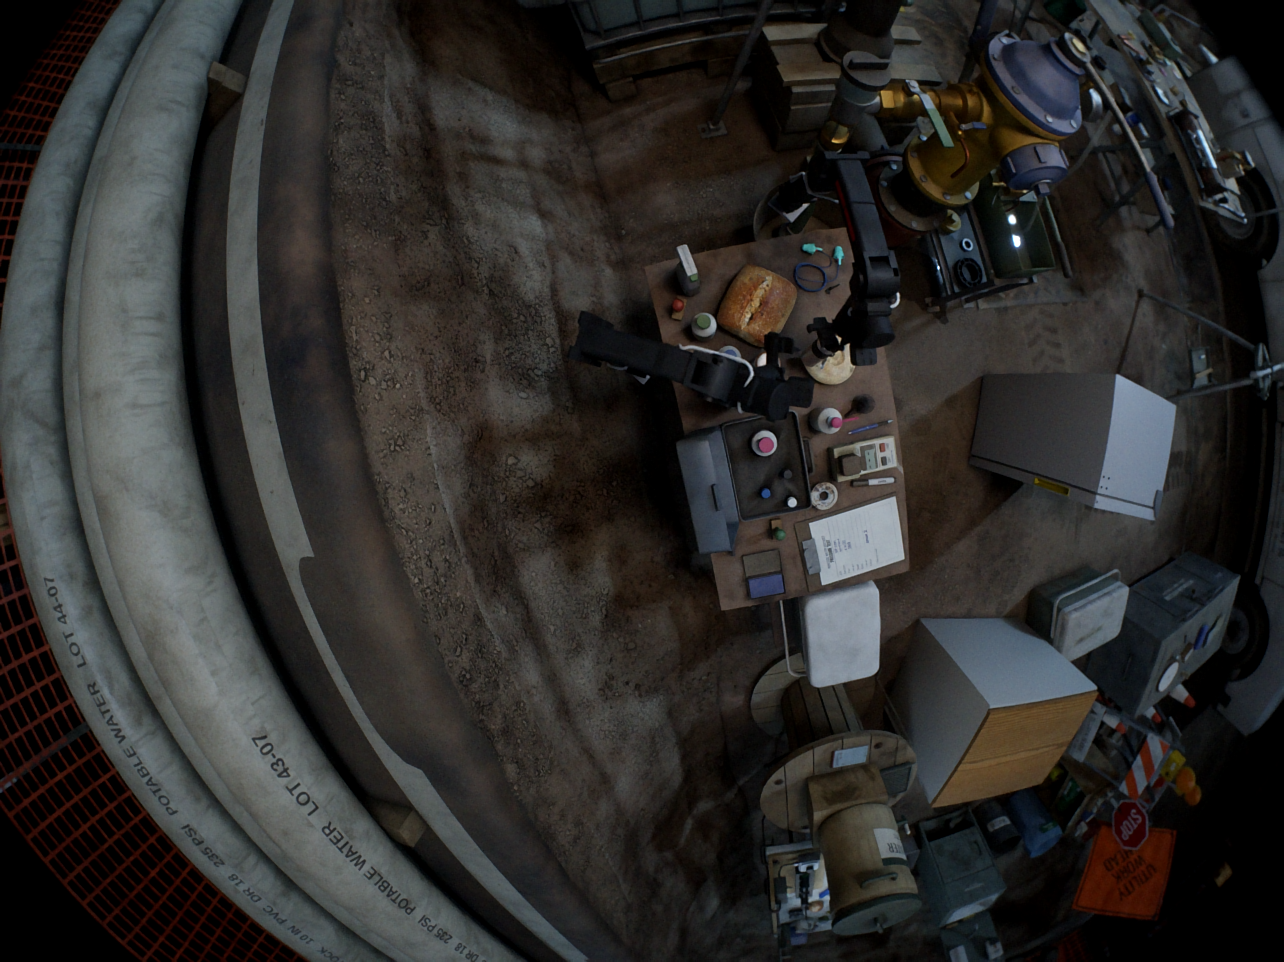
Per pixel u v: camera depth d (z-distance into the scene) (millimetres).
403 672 752
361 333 803
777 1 979
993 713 1116
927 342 1620
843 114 641
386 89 806
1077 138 1094
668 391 1865
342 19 563
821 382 1020
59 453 393
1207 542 1298
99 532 461
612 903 1195
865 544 1104
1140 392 746
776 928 1260
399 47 836
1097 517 1564
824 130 753
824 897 1520
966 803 2065
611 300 1709
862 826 1055
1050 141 455
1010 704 1119
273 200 585
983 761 1161
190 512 545
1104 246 1242
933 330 1603
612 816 1356
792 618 1563
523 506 1367
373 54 717
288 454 686
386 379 862
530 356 1384
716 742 2108
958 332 1578
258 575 785
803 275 997
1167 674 977
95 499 377
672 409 1878
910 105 569
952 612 1834
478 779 822
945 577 1808
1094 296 1338
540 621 1381
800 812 1425
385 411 855
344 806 672
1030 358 1516
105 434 378
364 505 730
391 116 846
